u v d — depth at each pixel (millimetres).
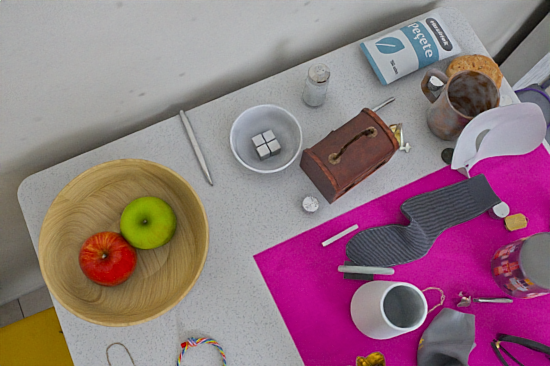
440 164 756
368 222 727
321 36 791
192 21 609
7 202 833
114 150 752
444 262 713
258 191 738
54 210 657
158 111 777
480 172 753
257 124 751
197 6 587
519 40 1290
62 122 685
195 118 769
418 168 754
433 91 791
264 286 699
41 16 494
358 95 787
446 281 705
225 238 717
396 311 684
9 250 1039
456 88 741
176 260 692
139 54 622
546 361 677
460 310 692
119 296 672
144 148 754
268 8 655
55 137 712
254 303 692
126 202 713
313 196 718
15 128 648
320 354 674
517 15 1110
